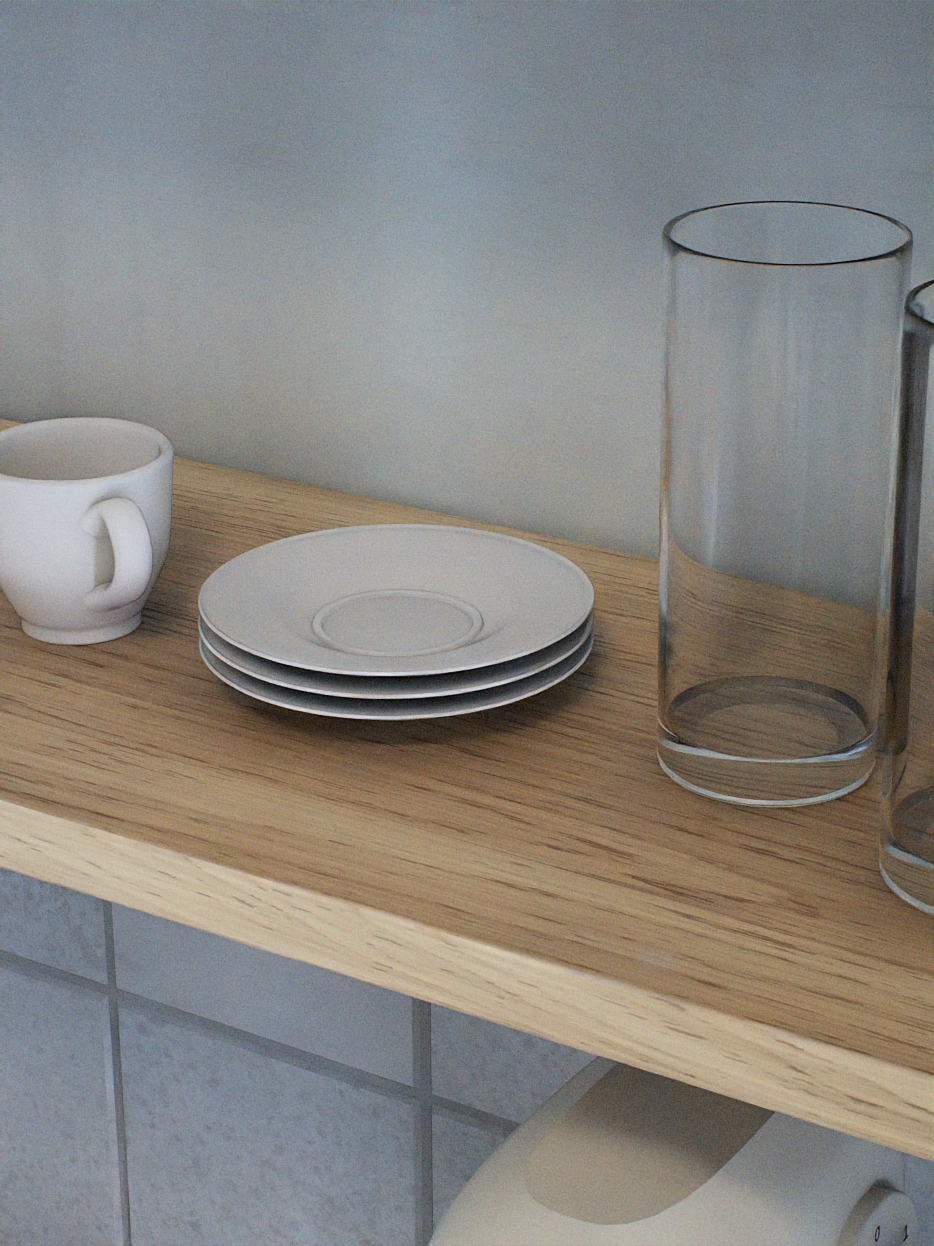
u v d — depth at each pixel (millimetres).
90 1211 1183
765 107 857
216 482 987
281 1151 1110
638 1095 790
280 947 720
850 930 689
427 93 920
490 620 816
